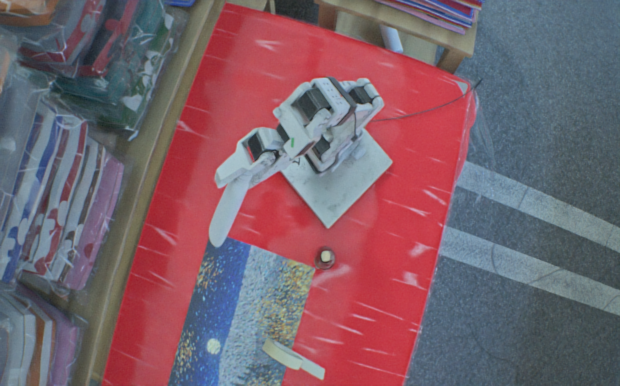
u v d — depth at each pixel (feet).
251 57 3.100
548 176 5.408
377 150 2.911
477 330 5.063
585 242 5.240
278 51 3.108
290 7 5.837
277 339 2.751
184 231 2.881
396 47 4.460
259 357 2.730
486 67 5.685
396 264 2.840
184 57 3.038
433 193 2.922
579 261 5.195
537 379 4.925
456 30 3.018
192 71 4.609
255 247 2.855
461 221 5.306
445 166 2.955
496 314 5.094
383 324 2.772
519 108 5.580
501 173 5.414
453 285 5.167
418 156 2.967
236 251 2.851
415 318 2.778
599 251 5.214
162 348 2.743
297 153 1.872
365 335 2.760
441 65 3.368
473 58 5.708
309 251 2.857
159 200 2.920
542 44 5.776
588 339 4.996
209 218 2.896
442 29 3.042
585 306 5.081
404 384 4.960
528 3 5.909
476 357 5.002
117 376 2.704
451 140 2.988
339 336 2.760
